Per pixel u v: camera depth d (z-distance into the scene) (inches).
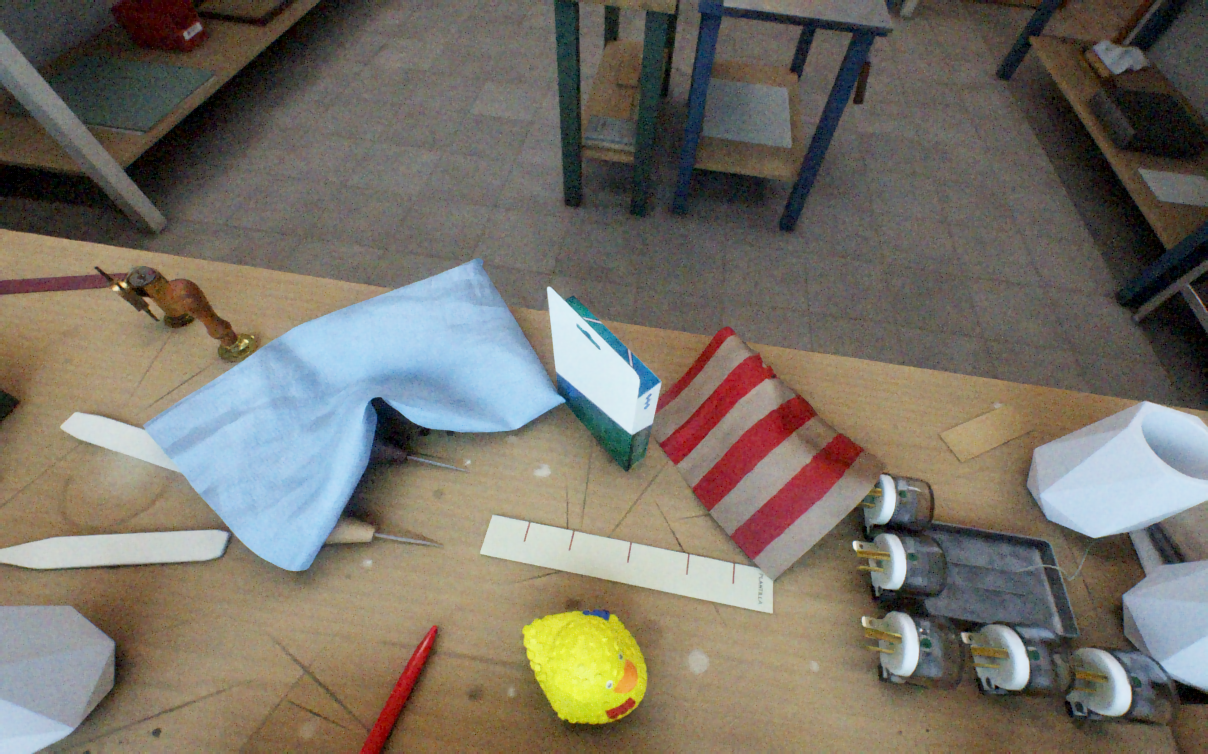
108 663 12.10
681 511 15.93
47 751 11.82
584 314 14.00
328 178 77.82
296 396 16.11
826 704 13.29
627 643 12.70
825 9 47.59
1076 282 75.13
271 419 15.31
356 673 13.04
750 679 13.50
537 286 68.14
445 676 13.12
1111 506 14.36
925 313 69.76
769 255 74.30
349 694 12.78
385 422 17.00
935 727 13.16
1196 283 64.46
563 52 59.48
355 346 17.22
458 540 15.02
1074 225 82.71
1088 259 78.20
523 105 92.43
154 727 12.18
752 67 87.77
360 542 14.82
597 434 16.74
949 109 101.08
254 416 15.16
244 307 19.30
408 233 72.24
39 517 14.66
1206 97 89.03
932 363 64.97
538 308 66.02
